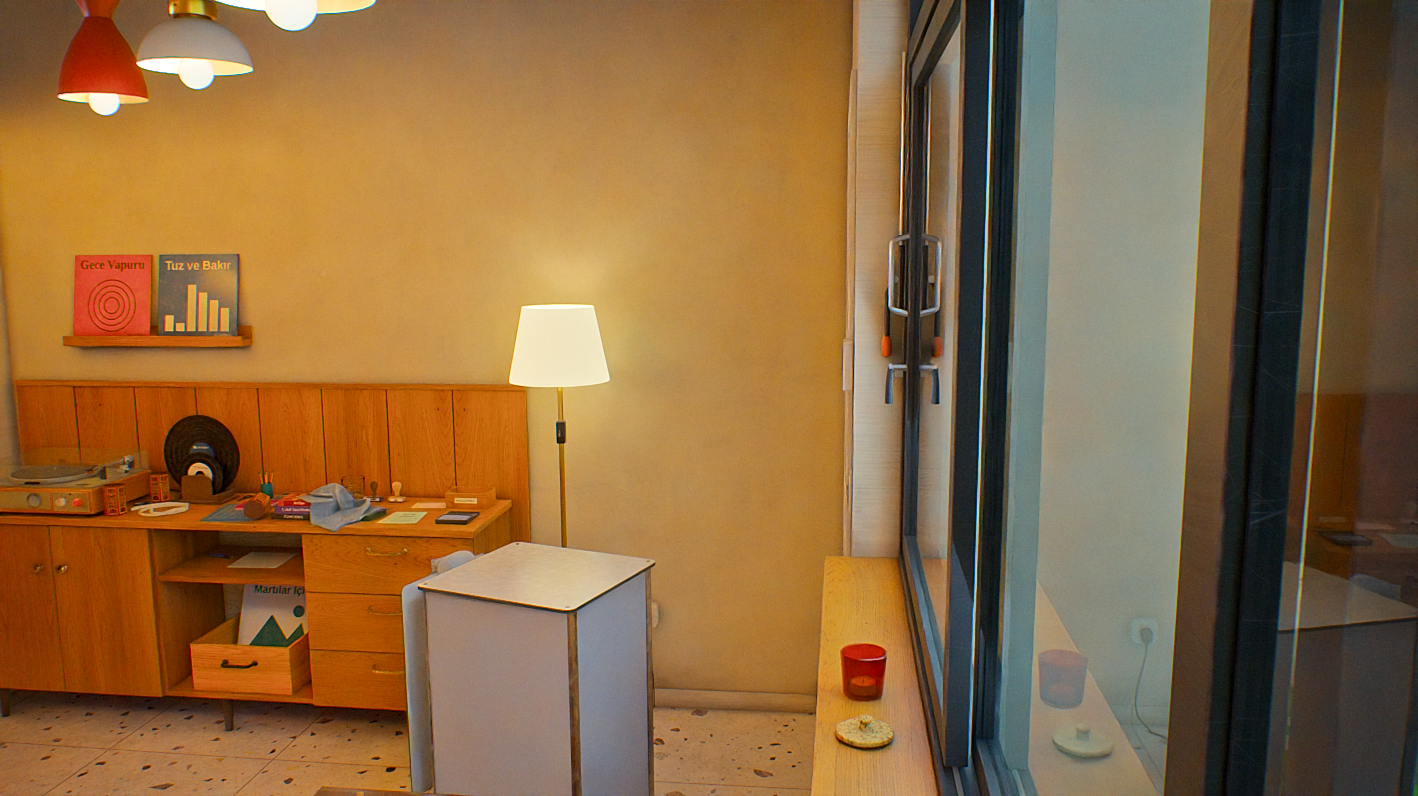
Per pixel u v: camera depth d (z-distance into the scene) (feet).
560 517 13.069
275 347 13.162
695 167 12.283
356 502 12.296
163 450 13.452
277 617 13.240
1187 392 7.461
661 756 11.970
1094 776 7.933
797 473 12.665
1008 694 7.915
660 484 12.869
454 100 12.478
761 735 12.468
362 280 12.915
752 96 12.098
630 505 12.949
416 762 9.327
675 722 12.817
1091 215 7.362
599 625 8.691
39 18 12.894
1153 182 7.285
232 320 13.025
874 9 7.294
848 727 5.005
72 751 12.045
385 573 11.858
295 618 13.213
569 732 8.420
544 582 8.862
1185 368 7.439
